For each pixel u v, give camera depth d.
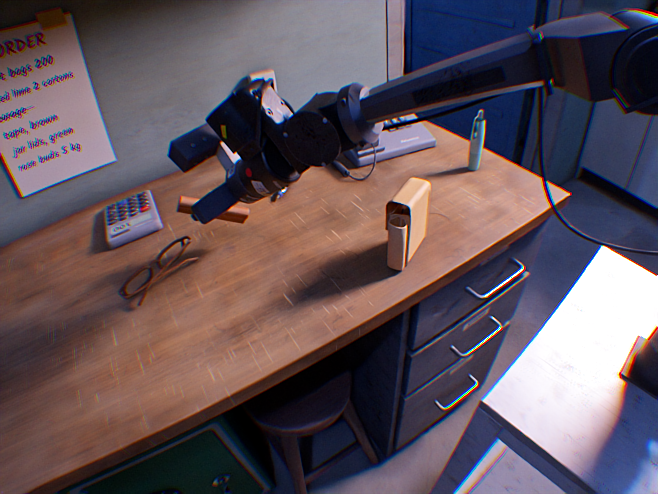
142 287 0.492
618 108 1.605
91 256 0.594
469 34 1.833
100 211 0.701
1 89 0.513
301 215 0.633
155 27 0.617
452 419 1.078
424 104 0.285
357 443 0.898
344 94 0.312
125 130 0.691
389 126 0.354
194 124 0.767
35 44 0.510
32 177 0.622
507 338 1.277
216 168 0.784
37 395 0.391
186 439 0.607
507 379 0.409
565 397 0.380
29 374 0.415
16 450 0.335
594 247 1.579
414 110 0.293
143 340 0.456
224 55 0.720
